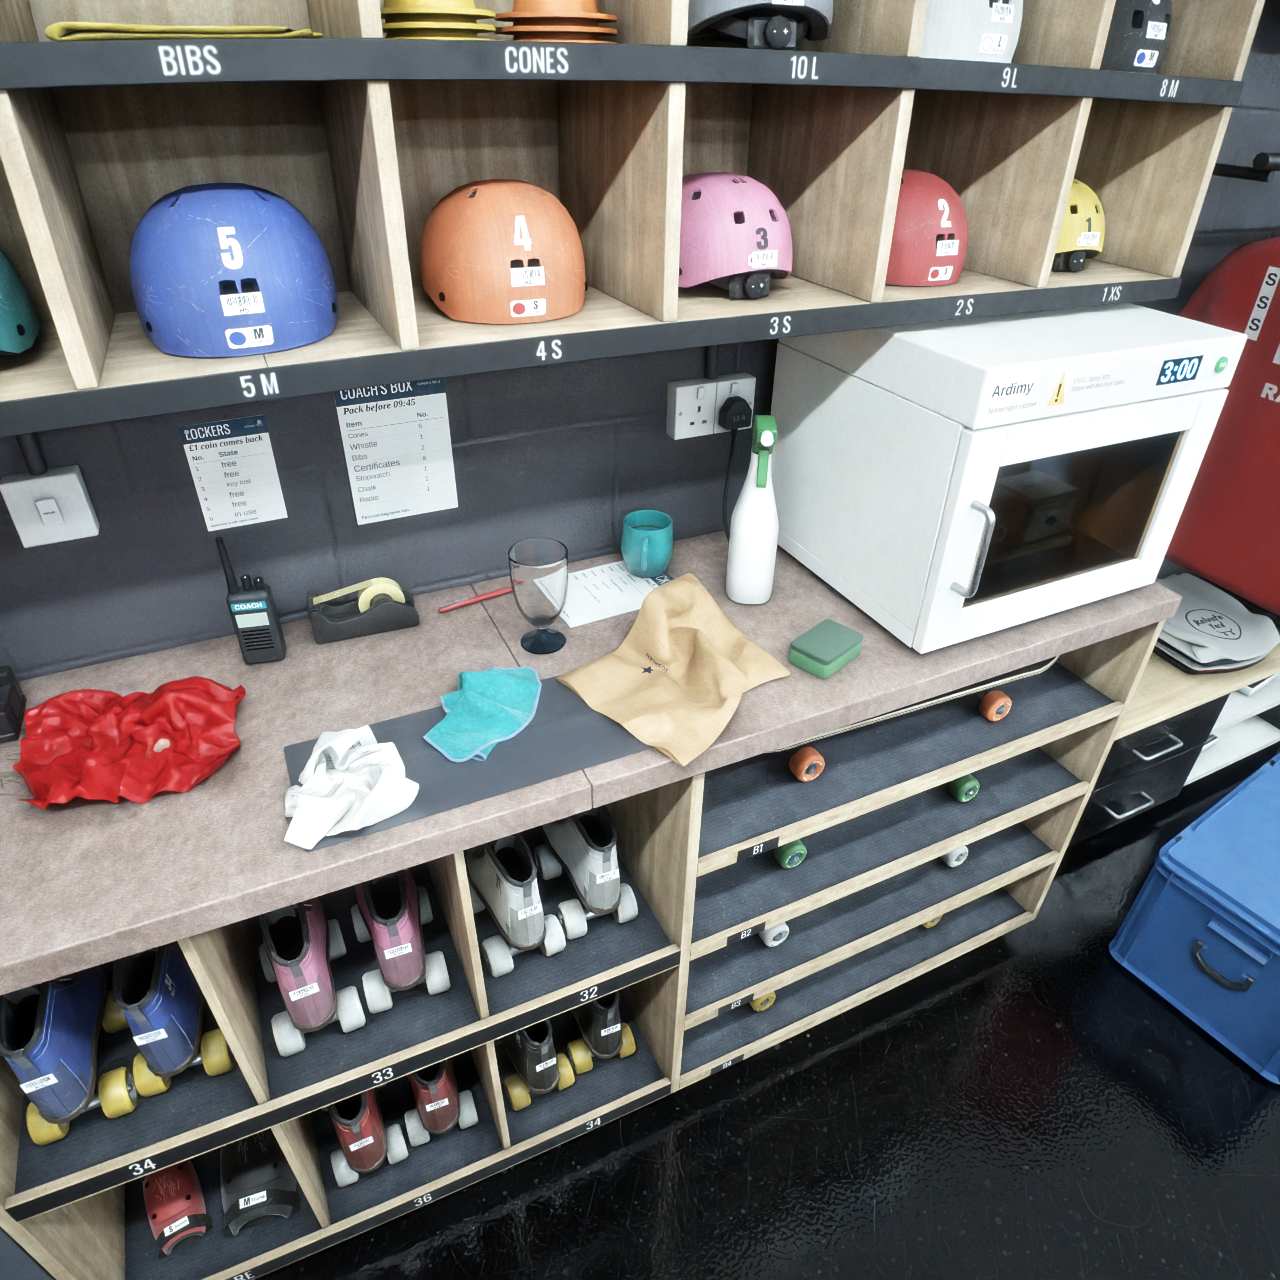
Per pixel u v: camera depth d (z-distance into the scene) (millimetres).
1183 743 1995
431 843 918
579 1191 1427
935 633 1171
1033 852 1718
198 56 631
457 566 1336
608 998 1534
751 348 1360
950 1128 1520
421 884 1391
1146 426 1138
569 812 987
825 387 1236
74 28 622
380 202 754
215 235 756
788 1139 1504
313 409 1119
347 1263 1327
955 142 1191
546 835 1364
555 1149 1485
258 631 1136
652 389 1322
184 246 752
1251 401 1584
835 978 1692
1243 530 1656
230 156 925
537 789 972
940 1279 1318
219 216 761
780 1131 1516
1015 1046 1653
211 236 755
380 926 1072
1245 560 1664
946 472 1056
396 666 1167
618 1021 1433
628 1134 1509
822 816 1253
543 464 1308
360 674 1151
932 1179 1446
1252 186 1660
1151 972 1755
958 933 1784
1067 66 1009
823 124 1024
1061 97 1027
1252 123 1571
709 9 837
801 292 1068
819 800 1292
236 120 910
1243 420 1607
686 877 1177
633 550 1342
